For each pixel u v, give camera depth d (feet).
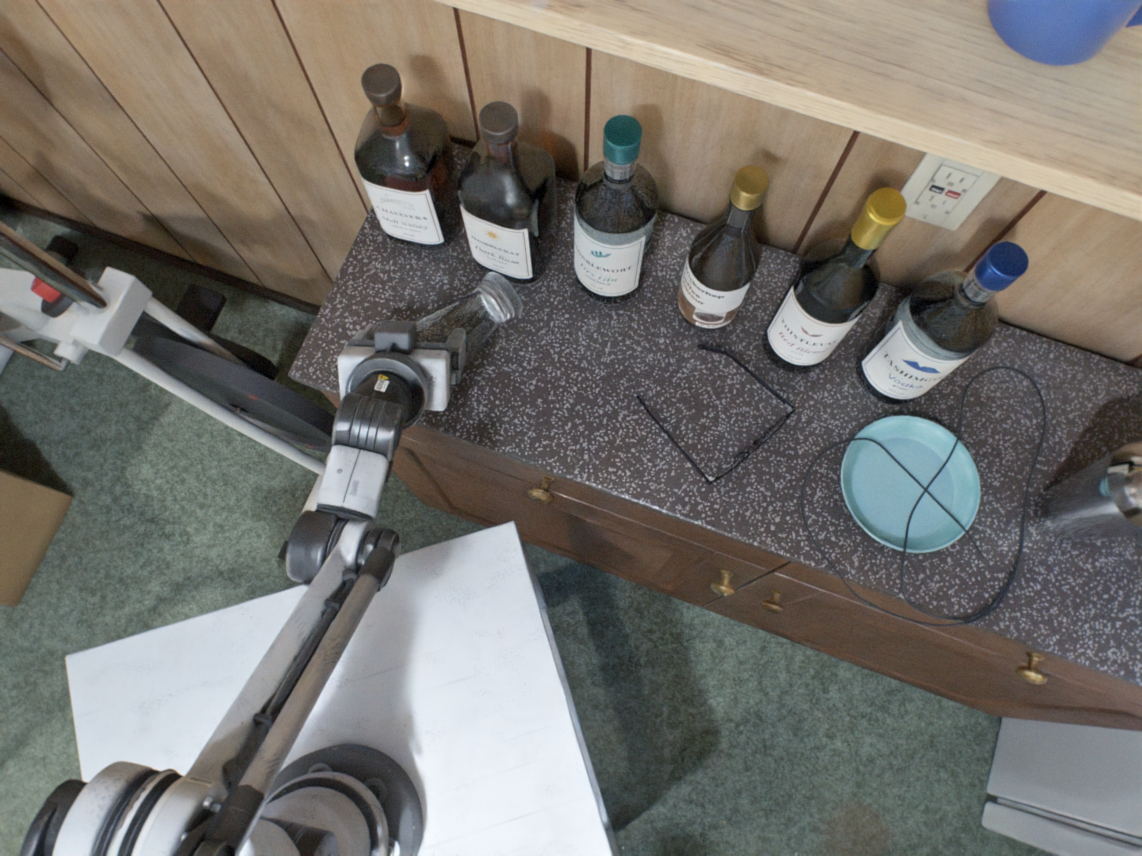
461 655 2.873
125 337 4.225
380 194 2.860
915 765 5.503
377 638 2.889
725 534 2.915
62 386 6.260
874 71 1.577
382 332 2.415
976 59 1.585
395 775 2.632
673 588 5.144
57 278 3.790
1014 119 1.547
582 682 5.657
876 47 1.592
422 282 3.183
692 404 3.044
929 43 1.595
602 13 1.615
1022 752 5.083
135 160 4.867
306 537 2.004
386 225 3.084
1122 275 2.707
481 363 3.090
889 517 2.909
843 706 5.610
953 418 3.027
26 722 5.585
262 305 6.443
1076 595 2.848
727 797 5.452
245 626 2.901
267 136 3.986
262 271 5.959
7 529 5.451
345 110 3.510
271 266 5.782
